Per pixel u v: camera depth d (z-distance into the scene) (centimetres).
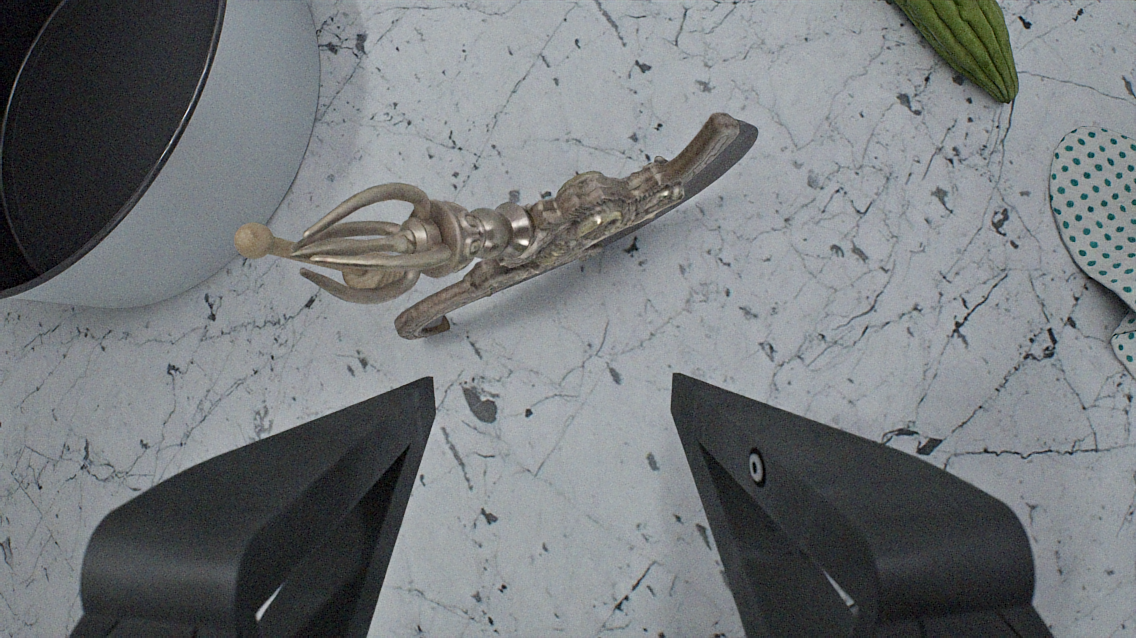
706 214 29.0
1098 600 23.3
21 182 36.2
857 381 26.7
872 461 8.5
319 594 9.9
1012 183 26.9
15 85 37.7
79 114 36.2
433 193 31.5
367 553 10.6
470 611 27.7
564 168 30.6
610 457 27.9
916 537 6.6
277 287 32.0
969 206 27.1
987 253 26.6
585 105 30.9
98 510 31.7
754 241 28.5
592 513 27.6
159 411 32.0
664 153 29.9
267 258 32.4
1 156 36.9
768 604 9.7
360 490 10.0
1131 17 27.1
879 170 28.1
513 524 28.1
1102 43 27.2
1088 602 23.3
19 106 37.3
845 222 27.9
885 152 28.2
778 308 27.8
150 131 35.0
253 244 20.5
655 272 29.0
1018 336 25.8
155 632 6.3
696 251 28.8
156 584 6.4
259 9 28.2
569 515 27.8
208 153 26.5
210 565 6.5
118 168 34.9
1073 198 26.1
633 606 26.6
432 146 31.9
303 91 31.8
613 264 29.4
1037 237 26.4
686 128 29.9
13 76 37.5
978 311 26.3
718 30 30.5
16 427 33.5
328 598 9.9
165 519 7.0
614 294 29.1
